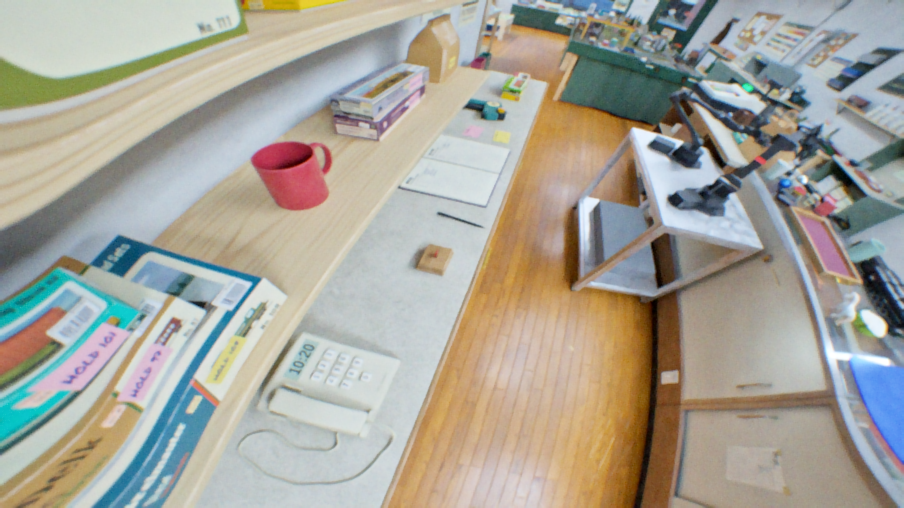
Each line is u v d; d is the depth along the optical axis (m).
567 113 3.239
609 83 3.037
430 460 1.158
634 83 2.931
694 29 5.375
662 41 3.068
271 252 0.382
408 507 1.019
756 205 1.232
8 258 0.204
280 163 0.414
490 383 1.403
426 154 1.015
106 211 0.284
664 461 1.079
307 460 0.466
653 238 1.169
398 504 1.022
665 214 1.112
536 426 1.300
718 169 1.422
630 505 1.089
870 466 0.510
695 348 1.272
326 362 0.535
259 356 0.302
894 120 2.004
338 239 0.409
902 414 0.588
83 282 0.171
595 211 1.992
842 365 0.852
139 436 0.180
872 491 0.499
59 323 0.150
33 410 0.133
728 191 1.084
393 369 0.575
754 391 0.885
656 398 1.352
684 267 1.616
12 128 0.079
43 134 0.079
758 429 0.800
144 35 0.100
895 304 0.773
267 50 0.148
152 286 0.263
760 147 1.312
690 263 1.577
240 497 0.399
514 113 1.314
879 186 1.865
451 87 0.747
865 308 1.610
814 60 2.855
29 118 0.084
